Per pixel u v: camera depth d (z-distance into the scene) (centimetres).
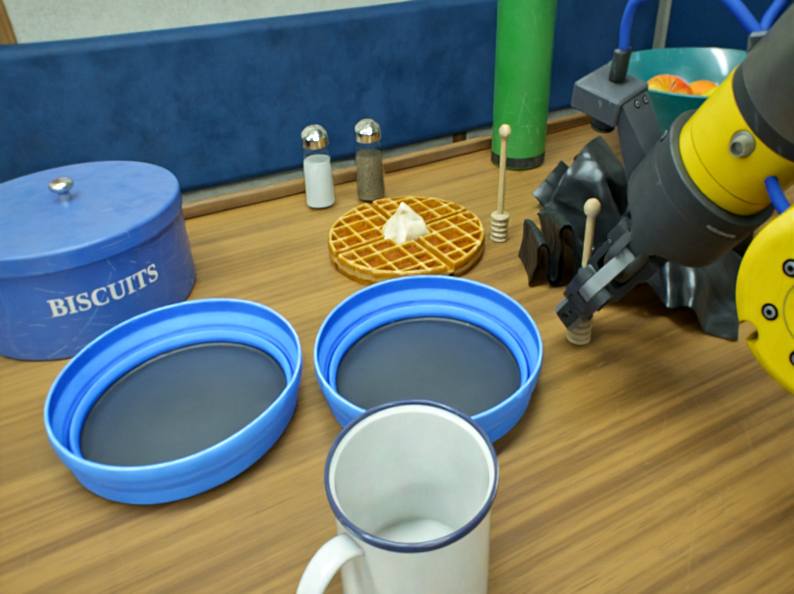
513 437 42.8
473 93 140.3
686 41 153.5
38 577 35.5
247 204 77.0
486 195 77.2
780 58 29.7
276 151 124.1
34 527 38.3
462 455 33.2
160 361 51.0
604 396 45.9
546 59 77.7
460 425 32.4
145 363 50.8
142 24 109.2
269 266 64.2
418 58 130.6
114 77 106.0
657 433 42.7
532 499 38.4
